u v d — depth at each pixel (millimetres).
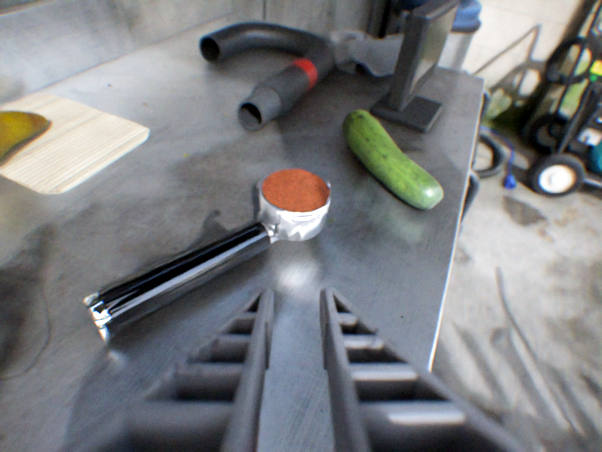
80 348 256
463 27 1680
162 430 65
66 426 220
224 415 64
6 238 317
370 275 332
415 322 301
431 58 513
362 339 89
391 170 399
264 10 1020
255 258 332
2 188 361
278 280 317
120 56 618
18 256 305
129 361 253
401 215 396
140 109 497
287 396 248
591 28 1849
